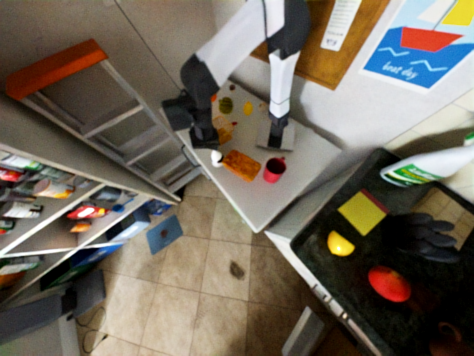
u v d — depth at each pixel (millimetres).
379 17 291
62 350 839
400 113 377
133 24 547
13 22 365
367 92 411
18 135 404
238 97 790
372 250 330
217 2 631
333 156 537
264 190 499
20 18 368
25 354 700
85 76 565
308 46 454
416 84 317
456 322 246
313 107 596
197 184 1477
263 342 854
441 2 219
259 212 463
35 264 791
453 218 336
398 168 363
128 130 852
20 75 415
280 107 422
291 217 733
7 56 400
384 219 360
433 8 231
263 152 581
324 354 752
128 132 860
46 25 412
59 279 969
